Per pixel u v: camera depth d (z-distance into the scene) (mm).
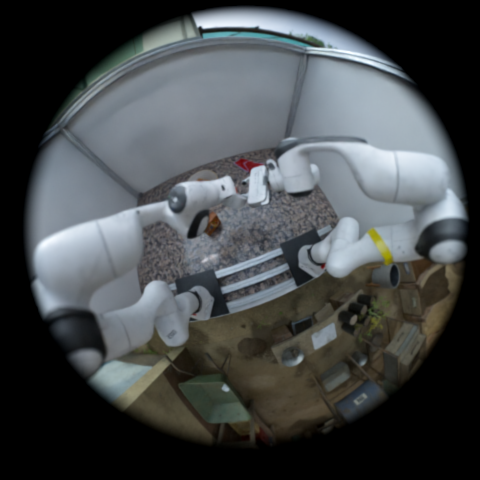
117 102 227
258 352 1021
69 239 52
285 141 258
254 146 1031
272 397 741
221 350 1135
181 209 253
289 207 852
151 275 698
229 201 428
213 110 586
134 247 146
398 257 155
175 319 283
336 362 897
